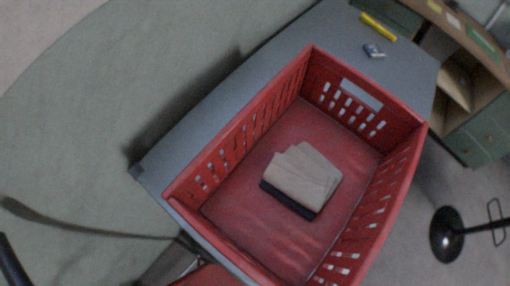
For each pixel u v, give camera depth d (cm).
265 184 42.4
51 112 25.4
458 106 124.1
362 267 22.9
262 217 41.1
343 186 43.1
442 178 129.8
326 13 70.8
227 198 42.8
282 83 37.3
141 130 46.5
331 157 45.9
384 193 31.9
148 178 46.0
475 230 84.8
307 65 43.2
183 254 116.7
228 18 46.4
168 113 51.1
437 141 142.9
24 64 18.2
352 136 47.9
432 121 138.0
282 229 40.0
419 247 110.6
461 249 103.9
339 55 60.9
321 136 48.1
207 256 99.6
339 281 25.1
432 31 100.9
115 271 76.8
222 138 31.0
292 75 39.3
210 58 51.1
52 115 25.8
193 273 73.2
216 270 112.2
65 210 37.5
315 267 36.6
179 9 34.4
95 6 22.3
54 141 28.3
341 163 45.3
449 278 97.1
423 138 30.2
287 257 37.7
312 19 68.8
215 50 50.6
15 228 26.4
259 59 59.9
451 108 135.3
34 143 24.9
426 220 117.9
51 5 17.1
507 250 93.8
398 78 57.6
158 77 41.3
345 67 36.8
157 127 50.7
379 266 108.7
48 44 19.9
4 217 23.5
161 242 104.5
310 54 40.5
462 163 132.1
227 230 40.1
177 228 112.4
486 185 123.2
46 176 29.7
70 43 22.5
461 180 127.7
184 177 28.6
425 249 109.4
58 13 18.6
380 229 25.3
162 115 49.7
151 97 43.1
